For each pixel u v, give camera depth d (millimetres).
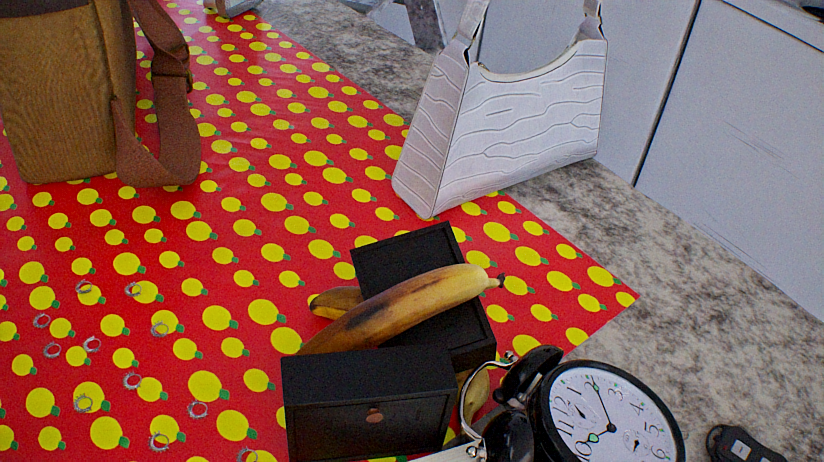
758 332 556
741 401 496
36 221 583
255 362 490
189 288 540
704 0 1445
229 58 853
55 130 570
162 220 600
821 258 1437
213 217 610
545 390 399
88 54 547
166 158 654
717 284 601
